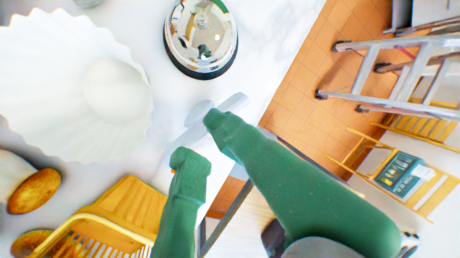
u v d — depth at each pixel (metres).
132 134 0.134
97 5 0.118
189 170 0.090
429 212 0.900
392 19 1.025
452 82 1.115
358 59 1.186
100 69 0.135
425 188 0.949
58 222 0.184
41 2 0.109
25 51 0.087
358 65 1.206
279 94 1.152
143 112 0.157
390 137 1.411
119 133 0.143
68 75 0.121
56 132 0.112
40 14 0.076
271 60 0.166
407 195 1.141
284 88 1.142
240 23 0.147
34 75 0.100
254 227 0.439
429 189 0.933
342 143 1.497
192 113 0.156
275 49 0.163
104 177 0.175
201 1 0.097
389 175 1.036
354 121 1.424
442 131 1.083
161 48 0.140
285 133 1.297
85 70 0.132
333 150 1.504
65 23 0.084
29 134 0.096
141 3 0.125
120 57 0.129
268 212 0.427
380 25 1.116
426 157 1.120
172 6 0.101
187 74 0.148
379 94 1.371
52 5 0.111
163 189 0.198
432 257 0.887
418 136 1.156
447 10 0.738
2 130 0.134
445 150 1.032
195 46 0.107
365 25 1.091
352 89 0.944
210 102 0.147
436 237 0.909
